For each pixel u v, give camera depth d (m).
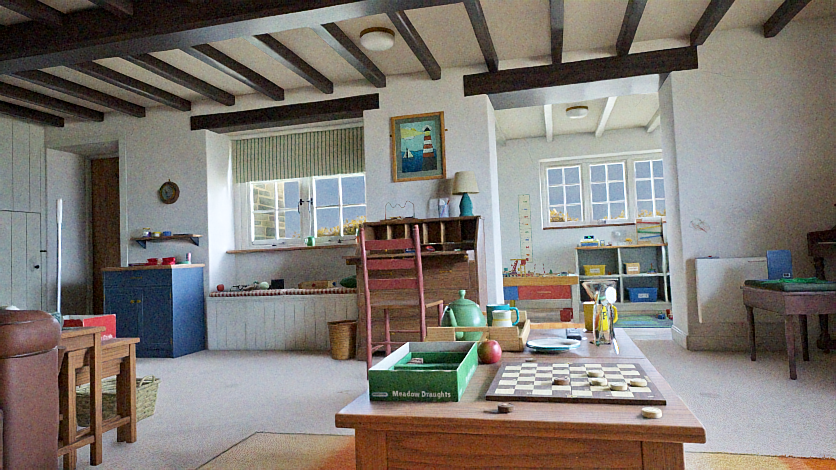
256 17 2.833
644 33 3.798
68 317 2.401
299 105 4.617
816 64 3.656
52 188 5.340
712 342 3.739
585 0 3.255
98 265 5.676
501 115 5.868
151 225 4.964
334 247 4.766
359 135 4.855
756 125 3.733
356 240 4.913
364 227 4.127
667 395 1.016
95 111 5.055
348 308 4.392
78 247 5.589
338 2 2.712
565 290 5.346
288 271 5.036
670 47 3.891
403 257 3.545
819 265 3.515
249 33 3.017
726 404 2.481
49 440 1.522
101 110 5.073
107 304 4.551
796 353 3.545
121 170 5.053
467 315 1.640
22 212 5.052
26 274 5.057
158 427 2.501
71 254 5.505
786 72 3.699
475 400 1.035
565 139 6.963
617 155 6.979
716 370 3.154
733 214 3.749
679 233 3.874
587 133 6.896
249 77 4.136
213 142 4.951
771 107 3.714
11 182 4.966
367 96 4.460
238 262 5.173
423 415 0.952
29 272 5.086
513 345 1.533
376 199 4.418
